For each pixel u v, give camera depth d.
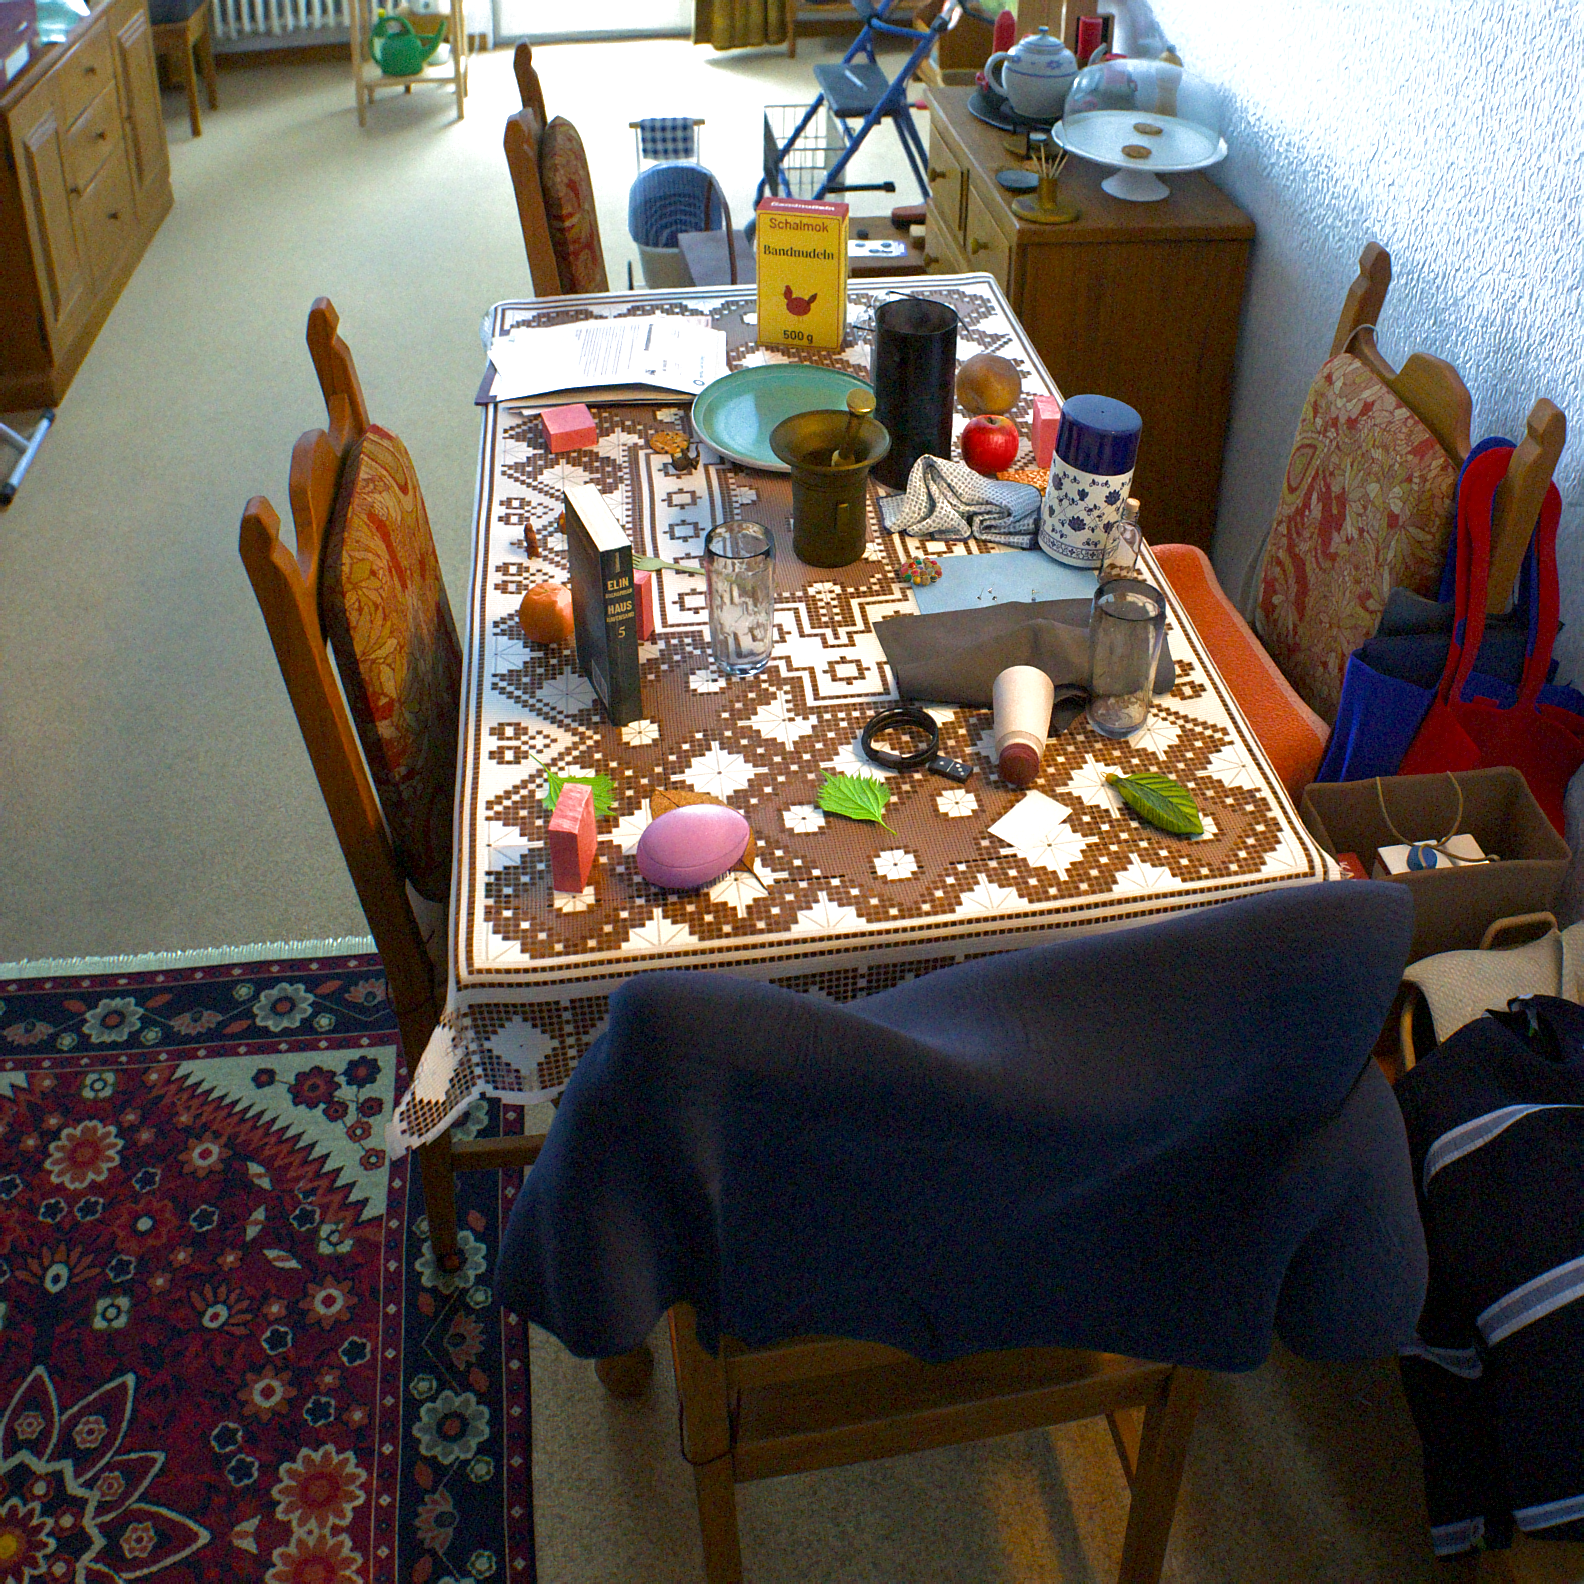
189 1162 1.991
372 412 3.744
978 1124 0.966
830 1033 0.954
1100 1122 0.983
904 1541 1.664
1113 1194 1.096
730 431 2.052
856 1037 0.956
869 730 1.566
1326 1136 1.045
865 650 1.696
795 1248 1.033
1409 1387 1.366
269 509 1.398
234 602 3.069
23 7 3.497
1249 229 2.633
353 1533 1.606
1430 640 1.782
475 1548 1.610
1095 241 2.587
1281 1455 1.764
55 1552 1.530
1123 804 1.515
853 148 3.835
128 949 2.298
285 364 3.943
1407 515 1.839
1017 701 1.546
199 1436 1.675
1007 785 1.530
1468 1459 1.285
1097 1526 1.688
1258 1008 1.012
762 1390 1.336
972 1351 1.119
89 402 3.744
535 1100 1.372
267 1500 1.623
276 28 6.025
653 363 2.154
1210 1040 1.009
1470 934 1.621
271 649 2.949
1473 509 1.765
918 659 1.674
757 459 1.999
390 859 1.612
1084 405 1.798
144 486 3.421
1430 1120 1.353
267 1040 2.177
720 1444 1.280
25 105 3.472
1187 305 2.698
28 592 3.057
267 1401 1.725
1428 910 1.591
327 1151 2.032
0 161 3.397
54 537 3.231
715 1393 1.218
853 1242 1.046
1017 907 1.392
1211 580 2.206
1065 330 2.673
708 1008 0.932
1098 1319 1.117
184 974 2.263
